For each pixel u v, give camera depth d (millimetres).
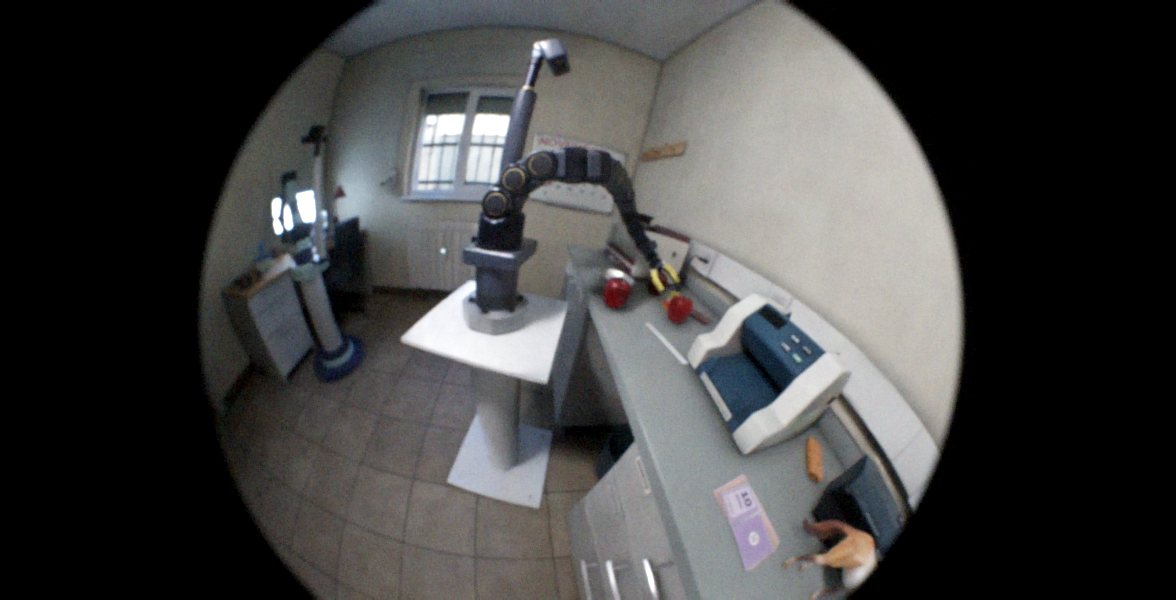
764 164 533
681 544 164
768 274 590
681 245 856
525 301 544
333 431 673
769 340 319
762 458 272
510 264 407
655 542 228
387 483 638
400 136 1111
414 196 1461
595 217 1895
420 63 716
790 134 377
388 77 684
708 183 862
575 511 628
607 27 712
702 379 419
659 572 190
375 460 697
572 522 643
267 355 497
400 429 902
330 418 716
